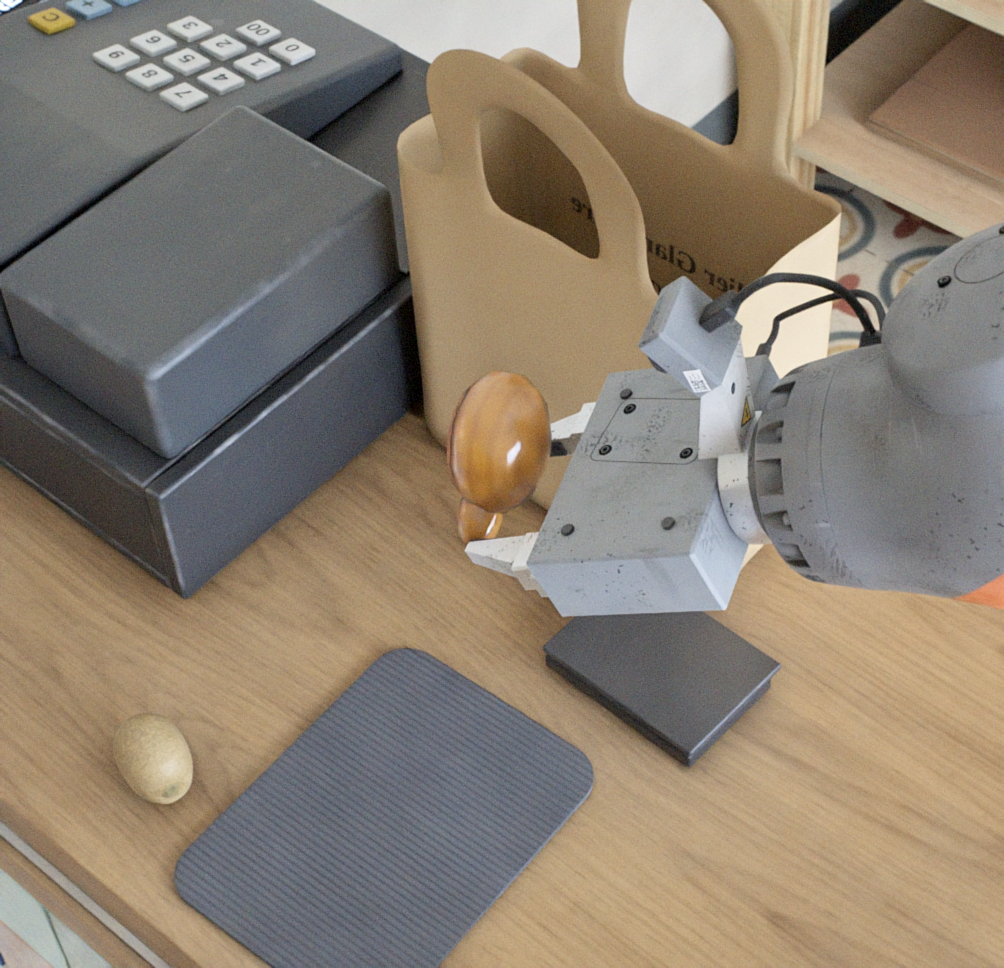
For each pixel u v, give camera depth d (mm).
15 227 1230
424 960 1098
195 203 1236
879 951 1094
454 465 979
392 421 1341
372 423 1324
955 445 798
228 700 1218
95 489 1248
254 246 1209
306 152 1261
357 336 1265
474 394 976
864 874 1124
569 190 1275
